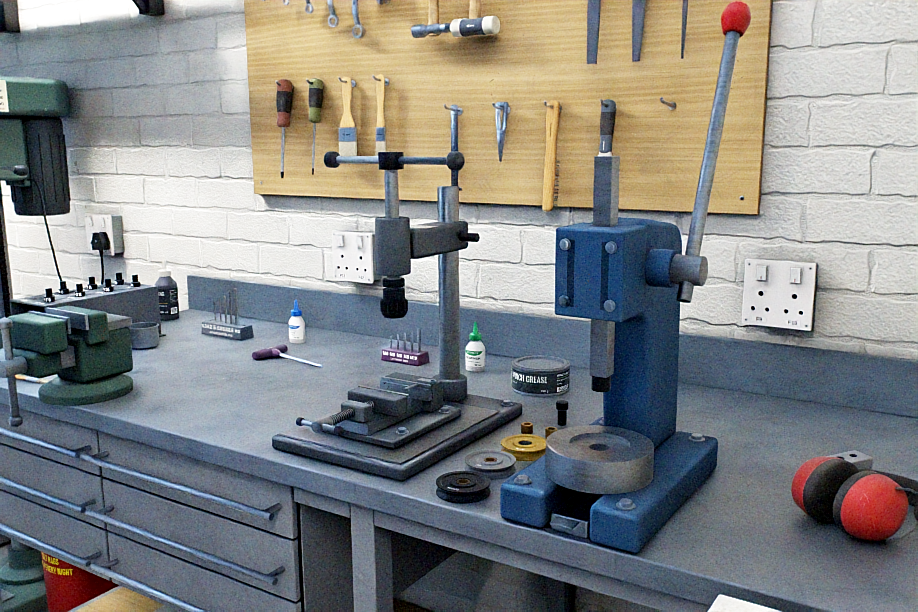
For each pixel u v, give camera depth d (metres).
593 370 1.091
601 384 1.089
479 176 1.880
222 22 2.248
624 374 1.167
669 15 1.600
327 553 1.439
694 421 1.476
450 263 1.483
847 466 1.076
